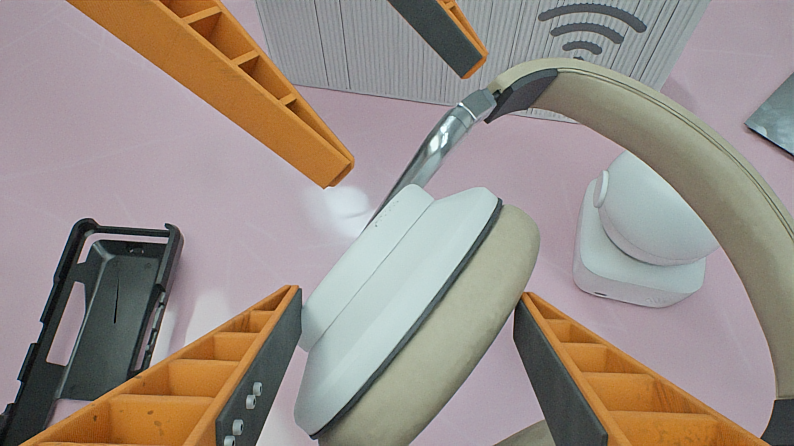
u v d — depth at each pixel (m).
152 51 0.171
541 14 0.449
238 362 0.122
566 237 0.493
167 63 0.172
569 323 0.150
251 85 0.167
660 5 0.423
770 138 0.526
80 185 0.529
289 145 0.177
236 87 0.169
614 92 0.236
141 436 0.106
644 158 0.253
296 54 0.540
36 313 0.472
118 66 0.597
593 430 0.103
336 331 0.168
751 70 0.574
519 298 0.169
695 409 0.107
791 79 0.554
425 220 0.178
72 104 0.575
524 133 0.545
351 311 0.166
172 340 0.459
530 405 0.429
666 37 0.446
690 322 0.456
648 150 0.248
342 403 0.156
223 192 0.522
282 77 0.174
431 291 0.156
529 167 0.527
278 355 0.145
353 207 0.512
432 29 0.247
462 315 0.154
